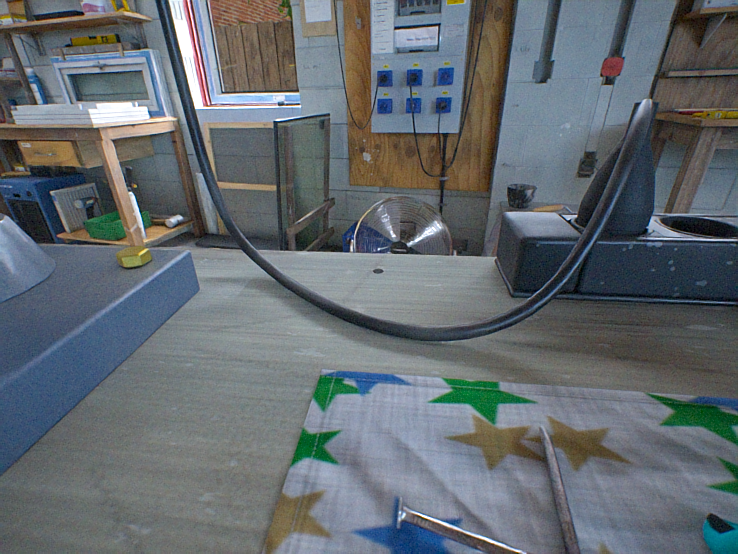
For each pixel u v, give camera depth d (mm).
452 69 1685
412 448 135
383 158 2155
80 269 212
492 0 1684
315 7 1919
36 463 134
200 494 122
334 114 2147
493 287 246
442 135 2002
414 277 262
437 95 1791
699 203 1798
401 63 1777
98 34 2382
